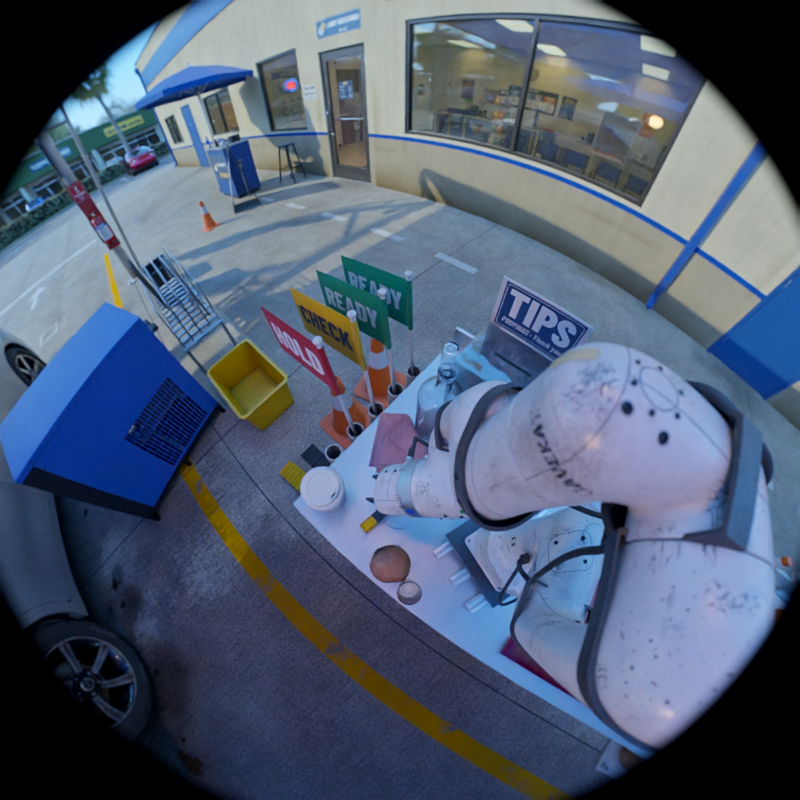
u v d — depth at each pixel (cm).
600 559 22.1
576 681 8.1
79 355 80.7
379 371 153.1
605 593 9.5
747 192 100.6
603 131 399.9
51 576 72.4
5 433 59.1
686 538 7.4
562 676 9.3
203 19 226.7
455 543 48.2
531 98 475.8
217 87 318.6
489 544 41.4
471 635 40.6
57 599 66.4
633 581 8.5
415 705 84.4
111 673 67.0
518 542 34.5
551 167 209.0
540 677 33.9
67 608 68.2
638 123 336.8
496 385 23.1
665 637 5.8
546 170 213.2
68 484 70.8
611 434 8.8
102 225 189.7
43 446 59.6
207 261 270.2
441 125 555.3
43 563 72.8
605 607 9.0
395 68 205.6
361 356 52.9
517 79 454.2
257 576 116.5
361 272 59.6
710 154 104.7
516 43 341.7
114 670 68.1
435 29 317.6
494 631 40.7
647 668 5.5
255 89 321.4
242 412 150.6
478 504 19.6
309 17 184.1
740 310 153.0
